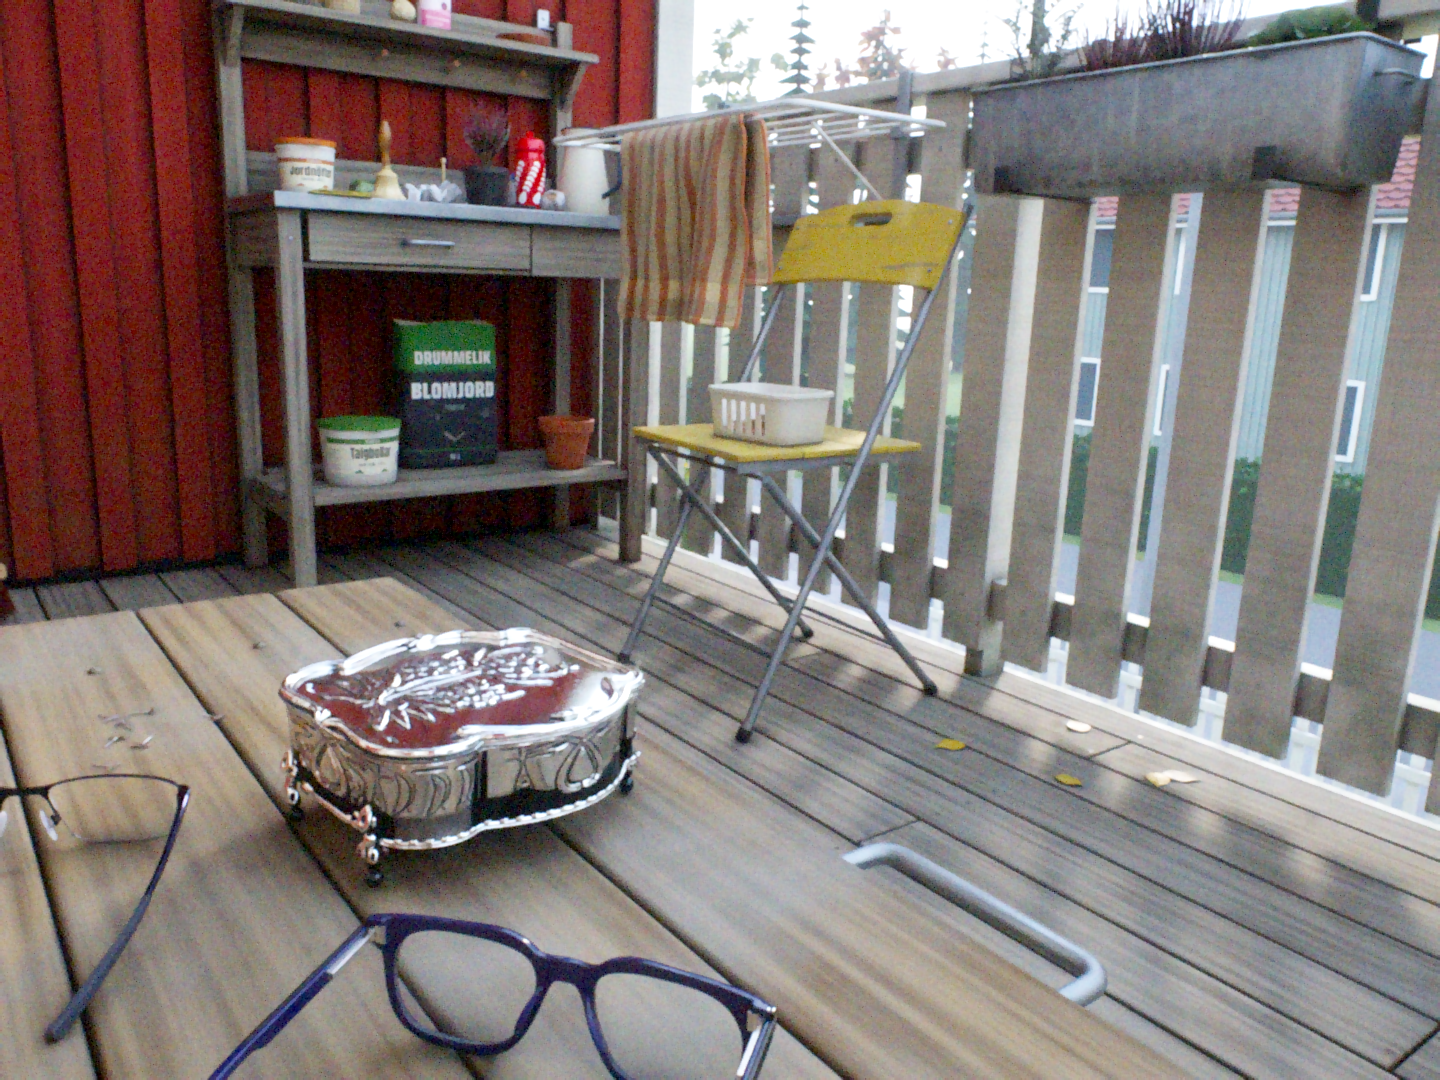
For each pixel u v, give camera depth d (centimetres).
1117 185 153.6
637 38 307.0
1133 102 149.3
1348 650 154.1
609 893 46.3
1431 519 144.1
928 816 154.3
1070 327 184.7
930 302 178.9
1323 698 159.6
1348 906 134.9
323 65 258.1
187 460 259.7
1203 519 169.3
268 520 273.4
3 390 235.4
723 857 49.5
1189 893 136.6
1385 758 151.7
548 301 309.1
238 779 55.4
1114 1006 114.3
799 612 177.4
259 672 70.2
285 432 231.6
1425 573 145.5
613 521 324.4
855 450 182.2
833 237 202.2
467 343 274.2
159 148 243.7
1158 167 148.1
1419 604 146.4
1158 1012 113.6
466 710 48.2
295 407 229.8
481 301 297.4
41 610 231.3
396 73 268.2
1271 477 160.3
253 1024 37.5
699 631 232.6
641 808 53.9
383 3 263.2
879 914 45.5
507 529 314.7
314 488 246.7
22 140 230.6
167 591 247.6
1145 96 147.7
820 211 208.5
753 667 211.8
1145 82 147.4
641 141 220.5
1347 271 149.2
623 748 53.4
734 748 174.5
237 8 234.4
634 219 226.2
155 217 247.9
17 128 229.7
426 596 250.8
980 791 162.6
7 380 235.5
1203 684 174.4
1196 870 142.2
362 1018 38.0
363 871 47.3
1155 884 139.3
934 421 211.0
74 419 246.3
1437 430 142.4
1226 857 145.8
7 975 39.6
